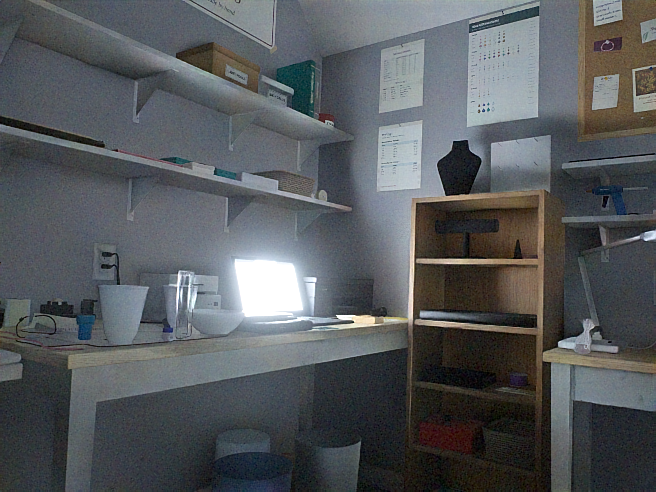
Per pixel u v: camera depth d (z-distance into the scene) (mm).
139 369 1098
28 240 1509
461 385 1850
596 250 1751
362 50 2508
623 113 1837
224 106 2027
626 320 1800
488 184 2110
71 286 1609
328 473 1869
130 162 1520
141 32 1810
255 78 1962
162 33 1879
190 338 1217
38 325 1244
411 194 2306
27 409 1504
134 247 1784
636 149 1817
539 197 1702
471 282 2095
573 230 1916
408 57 2356
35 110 1526
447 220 1997
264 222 2301
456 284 2130
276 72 2369
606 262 1847
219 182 1794
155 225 1852
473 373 1928
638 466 1752
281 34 2398
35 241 1524
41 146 1361
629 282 1802
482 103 2141
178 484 1926
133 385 1086
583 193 1905
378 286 2371
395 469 2263
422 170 2283
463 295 2110
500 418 1930
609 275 1839
